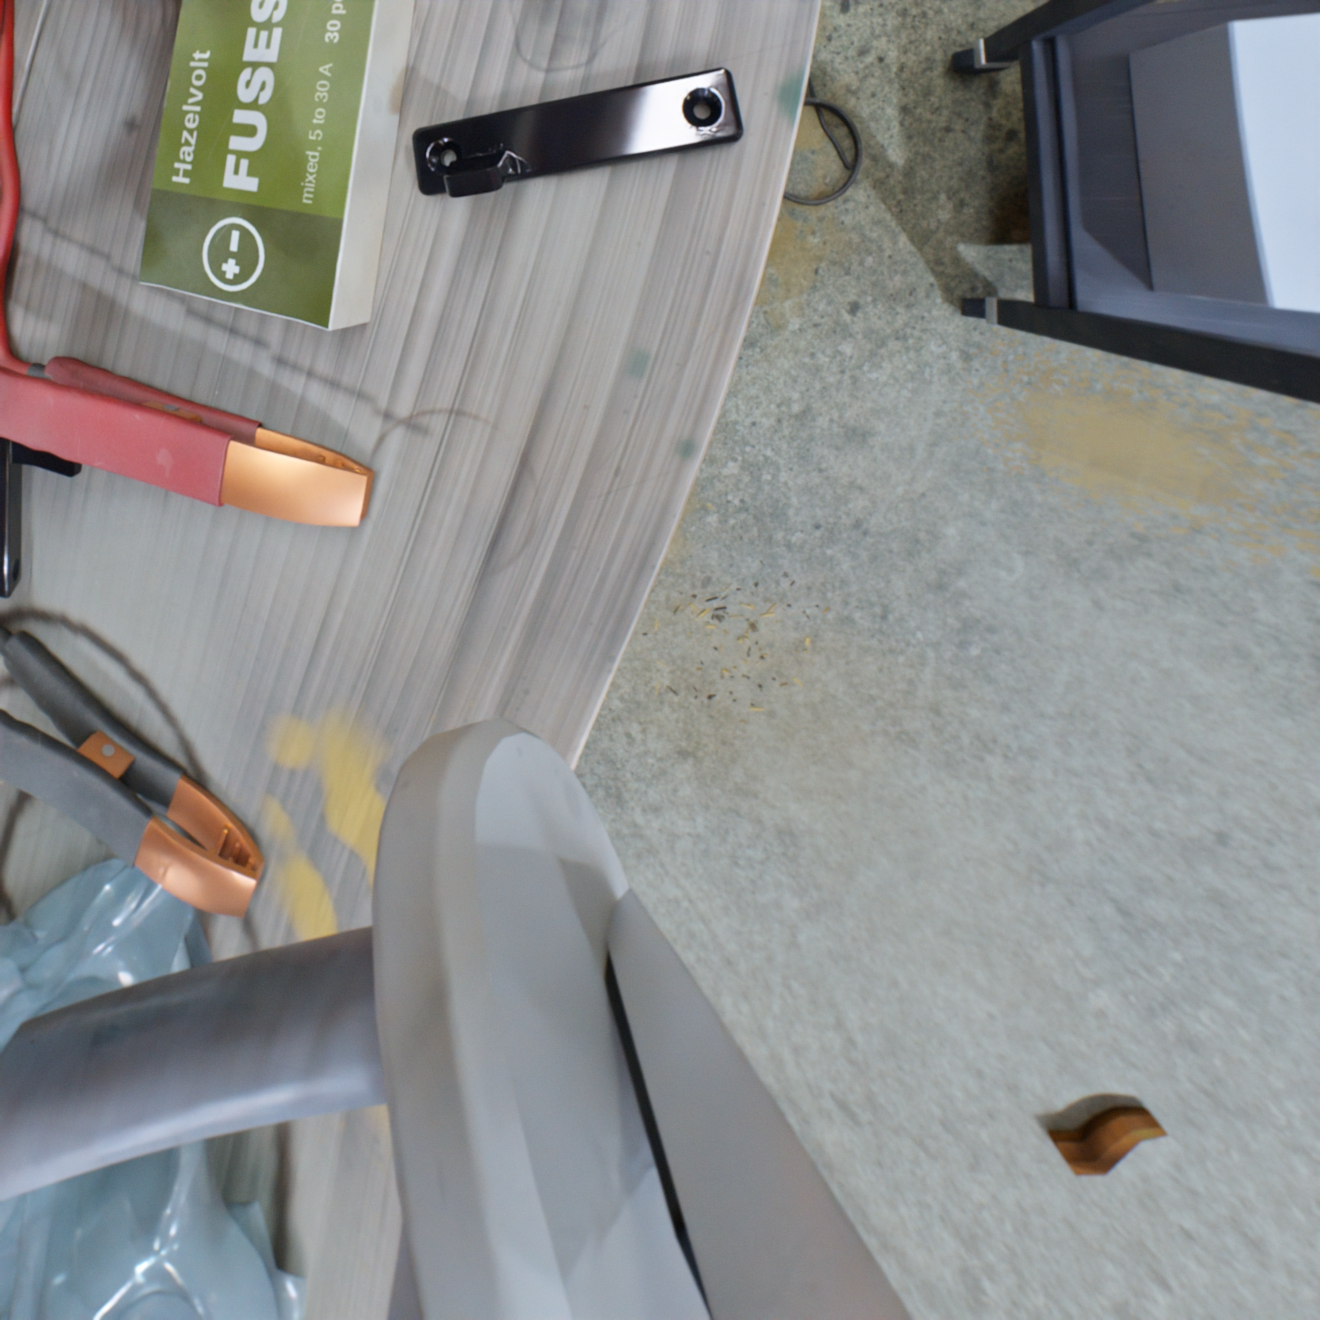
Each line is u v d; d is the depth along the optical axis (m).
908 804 0.814
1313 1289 0.715
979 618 0.800
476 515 0.214
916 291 0.876
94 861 0.265
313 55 0.223
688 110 0.195
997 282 0.830
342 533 0.233
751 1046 0.868
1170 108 0.601
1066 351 0.790
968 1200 0.793
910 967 0.809
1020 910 0.775
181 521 0.262
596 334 0.205
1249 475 0.727
